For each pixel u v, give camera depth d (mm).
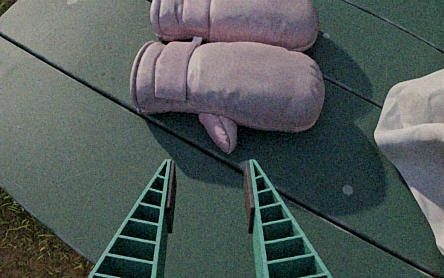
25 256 791
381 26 386
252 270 260
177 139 311
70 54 355
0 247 782
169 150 305
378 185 293
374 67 355
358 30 380
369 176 297
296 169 299
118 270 137
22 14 388
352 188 292
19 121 316
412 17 398
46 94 331
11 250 795
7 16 388
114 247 138
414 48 372
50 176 291
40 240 813
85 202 282
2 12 1205
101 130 313
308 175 297
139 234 152
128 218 149
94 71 344
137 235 153
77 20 380
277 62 298
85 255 262
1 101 327
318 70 305
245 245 269
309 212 282
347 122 322
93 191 286
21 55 356
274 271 135
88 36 367
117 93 332
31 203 279
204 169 298
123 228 144
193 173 296
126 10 386
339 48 365
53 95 331
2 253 789
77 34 369
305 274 141
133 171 296
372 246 269
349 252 267
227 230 274
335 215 281
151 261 131
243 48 303
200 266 261
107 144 307
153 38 366
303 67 300
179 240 270
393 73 353
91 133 312
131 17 381
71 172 294
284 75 292
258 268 143
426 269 259
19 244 804
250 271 260
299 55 309
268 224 148
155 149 306
